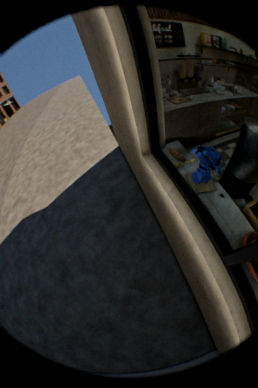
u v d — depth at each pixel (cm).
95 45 65.1
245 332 24.5
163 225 137.1
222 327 45.1
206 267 54.3
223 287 43.9
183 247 86.8
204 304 76.7
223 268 48.7
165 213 103.5
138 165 136.2
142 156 99.5
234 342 26.9
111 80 79.7
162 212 114.1
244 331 25.3
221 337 46.8
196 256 64.6
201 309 92.1
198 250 58.6
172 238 115.3
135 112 71.3
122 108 90.7
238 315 33.0
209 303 63.4
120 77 59.2
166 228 126.2
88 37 67.3
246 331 24.7
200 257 58.8
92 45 72.1
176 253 124.1
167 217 102.0
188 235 66.5
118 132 180.7
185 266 103.0
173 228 96.0
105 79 96.5
